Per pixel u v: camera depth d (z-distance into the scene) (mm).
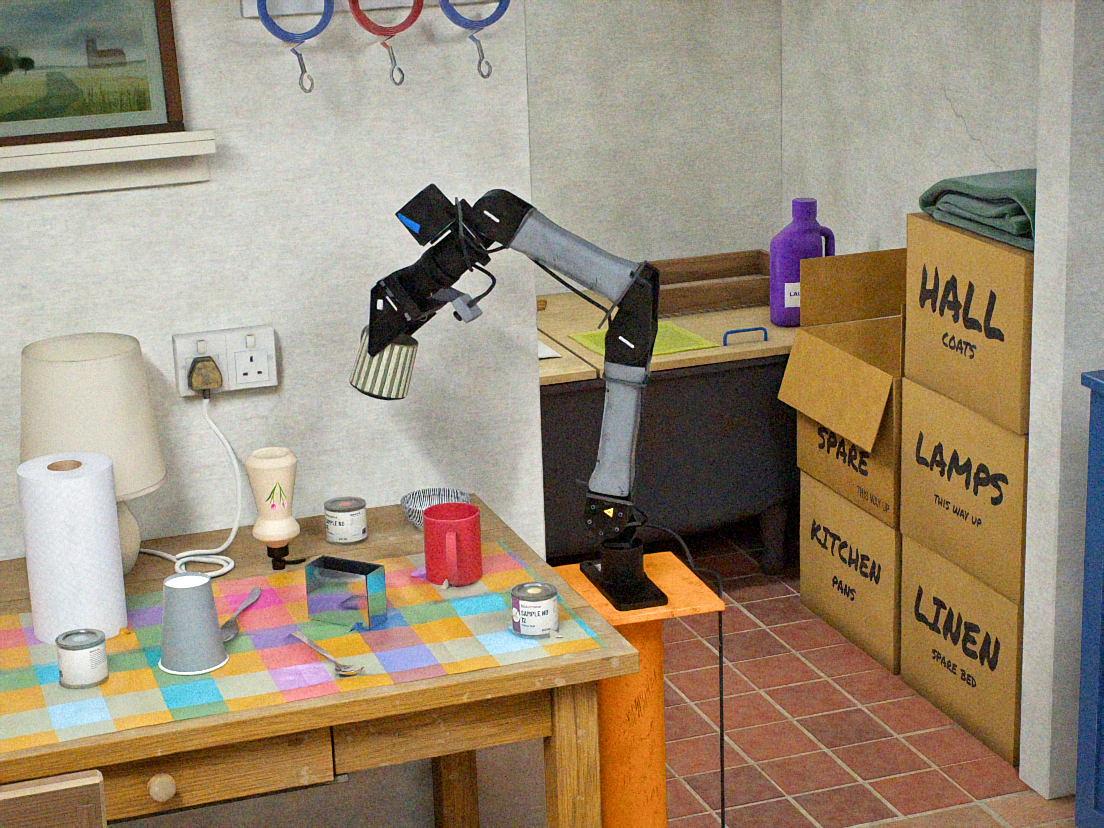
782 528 5132
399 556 3174
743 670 4625
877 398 4429
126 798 2656
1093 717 3653
